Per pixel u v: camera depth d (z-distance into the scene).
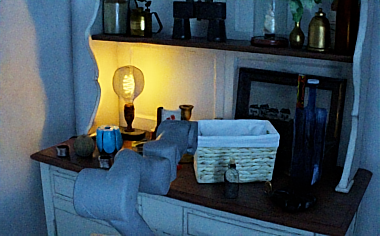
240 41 1.461
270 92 1.488
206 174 1.312
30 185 1.808
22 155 1.753
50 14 1.782
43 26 1.760
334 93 1.381
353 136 1.301
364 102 1.339
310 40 1.279
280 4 1.431
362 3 1.210
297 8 1.239
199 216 1.267
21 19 1.656
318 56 1.256
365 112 1.410
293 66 1.457
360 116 1.302
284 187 1.241
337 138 1.376
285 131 1.472
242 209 1.178
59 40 1.849
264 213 1.154
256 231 1.190
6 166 1.686
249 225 1.195
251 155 1.300
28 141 1.773
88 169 0.625
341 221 1.099
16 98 1.691
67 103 1.944
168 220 1.322
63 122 1.937
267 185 1.247
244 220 1.200
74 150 1.559
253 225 1.190
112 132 1.523
